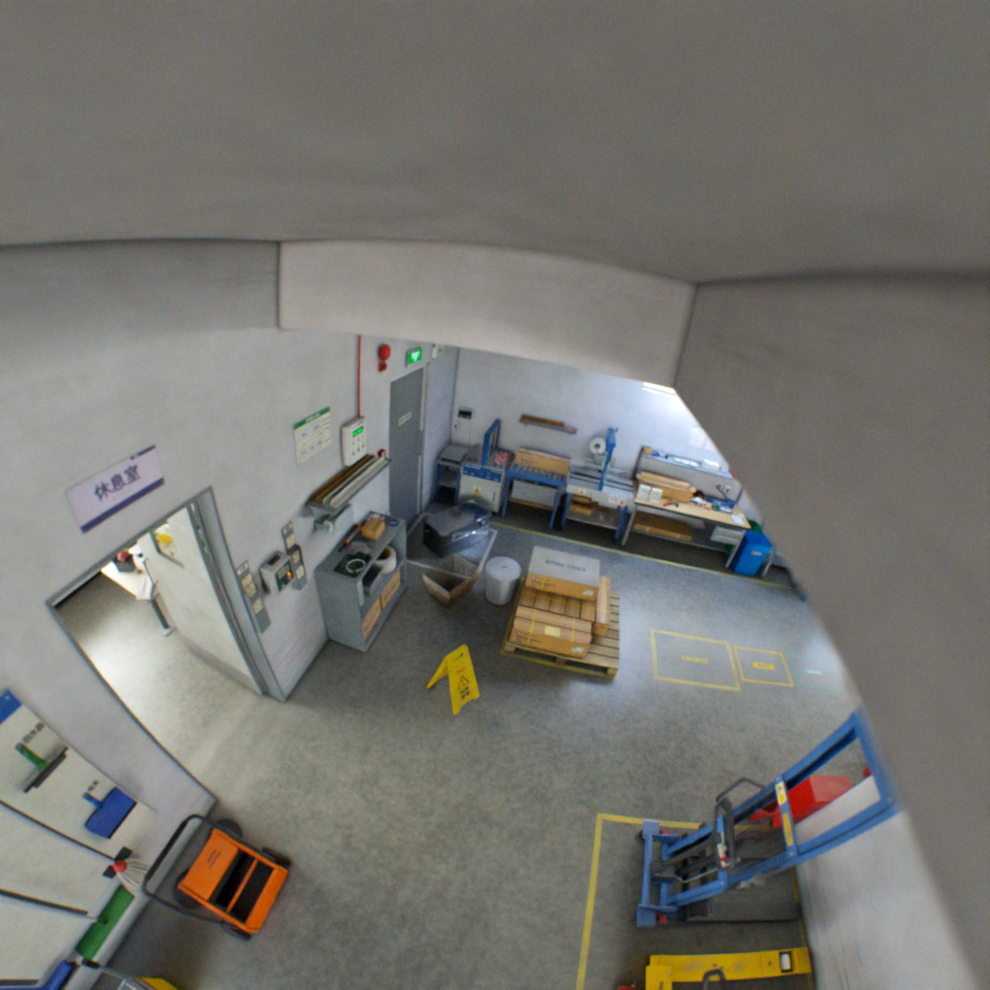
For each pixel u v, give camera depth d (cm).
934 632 25.6
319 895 156.3
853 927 111.1
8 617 75.8
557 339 173.8
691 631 409.4
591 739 288.5
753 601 463.0
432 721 288.0
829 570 46.5
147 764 136.1
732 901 165.8
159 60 13.3
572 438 558.4
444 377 510.2
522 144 34.9
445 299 175.6
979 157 10.3
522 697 320.3
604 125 26.6
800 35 9.4
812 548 52.1
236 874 148.1
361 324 189.3
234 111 23.4
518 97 23.7
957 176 12.8
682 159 29.9
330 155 40.4
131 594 317.4
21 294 66.1
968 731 18.2
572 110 24.8
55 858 74.9
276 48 15.2
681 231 62.4
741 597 468.7
